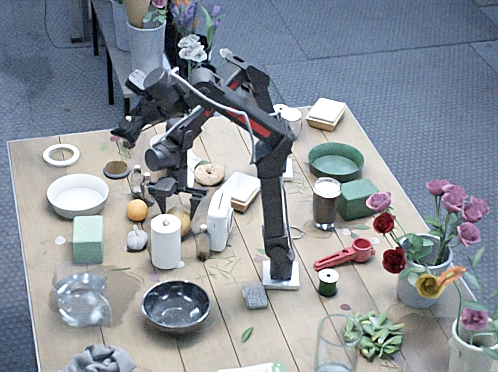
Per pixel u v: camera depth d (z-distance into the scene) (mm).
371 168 2957
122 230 2678
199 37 4705
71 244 2622
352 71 5238
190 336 2362
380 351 2317
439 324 2427
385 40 5535
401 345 2363
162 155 2525
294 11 5789
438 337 2389
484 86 5158
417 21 5740
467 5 5936
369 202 2390
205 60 4621
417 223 2749
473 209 2330
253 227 2708
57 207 2692
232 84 2567
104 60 5249
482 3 5965
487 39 5588
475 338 2272
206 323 2400
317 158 2981
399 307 2470
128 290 2485
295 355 2324
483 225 4204
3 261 3914
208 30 4529
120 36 4517
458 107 4978
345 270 2577
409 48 5468
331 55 5372
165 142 2554
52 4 5762
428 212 4264
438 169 4530
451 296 2510
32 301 2440
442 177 4479
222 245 2603
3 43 5361
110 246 2621
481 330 2255
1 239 4023
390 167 4529
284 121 2286
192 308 2422
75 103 4890
